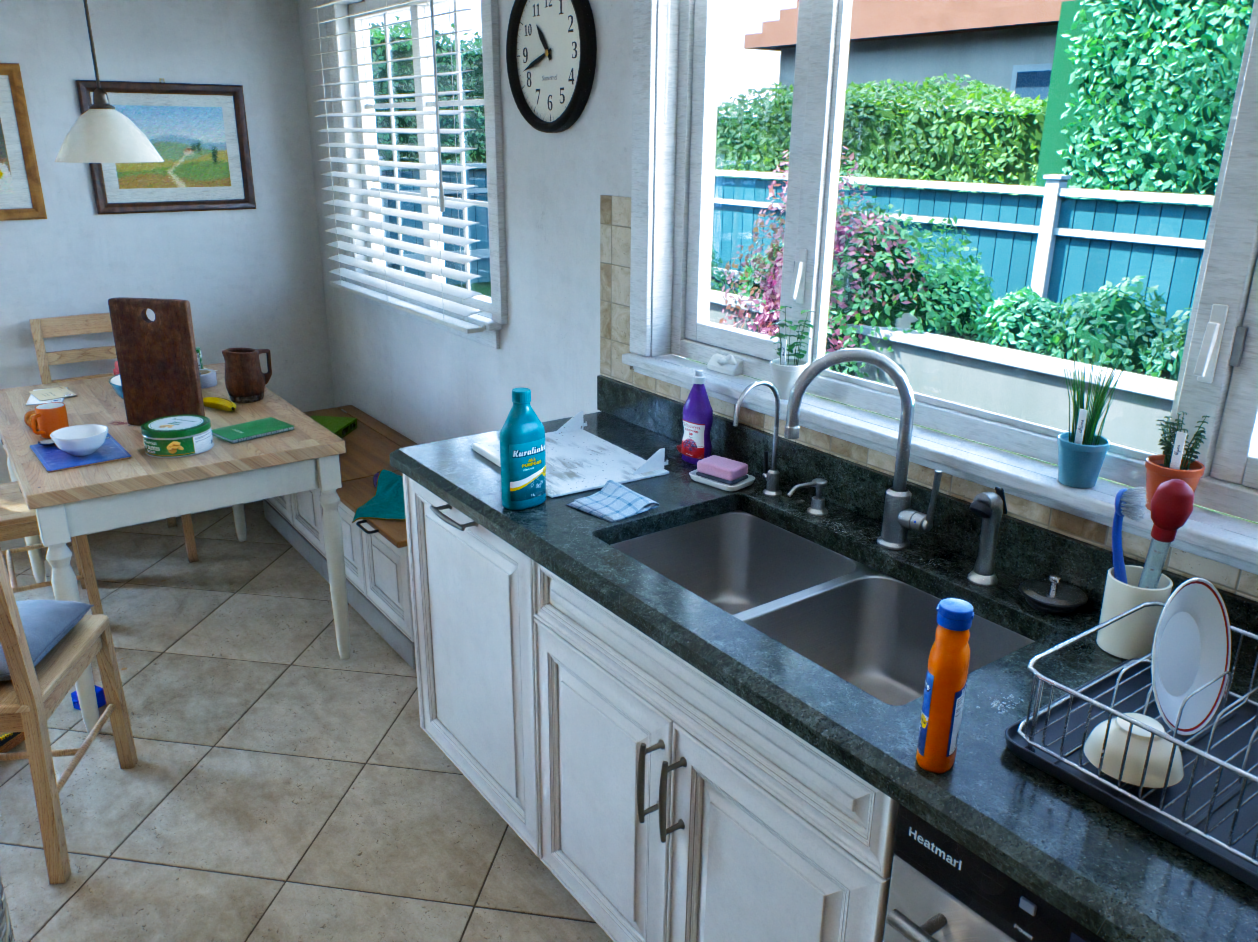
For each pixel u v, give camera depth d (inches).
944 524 73.31
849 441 79.80
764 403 85.58
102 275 156.60
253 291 170.91
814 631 70.49
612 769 73.10
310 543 153.47
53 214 150.44
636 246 98.07
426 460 92.09
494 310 124.90
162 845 93.98
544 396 120.15
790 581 81.51
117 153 112.86
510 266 120.98
